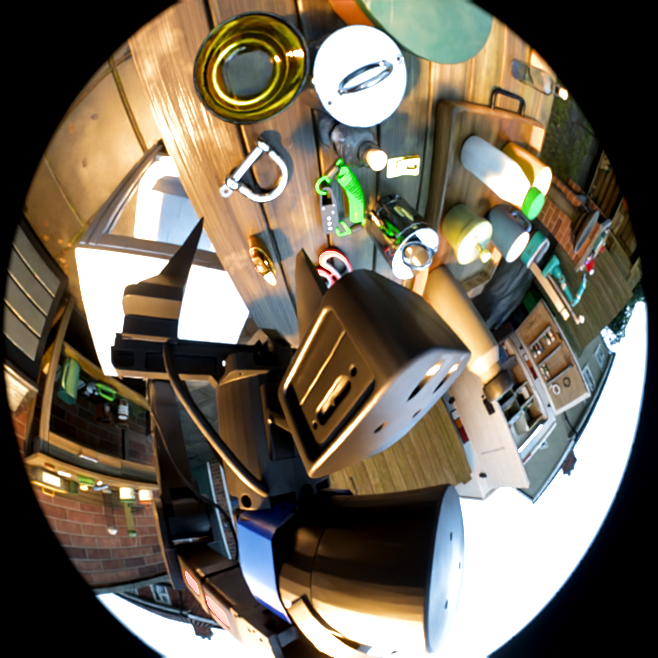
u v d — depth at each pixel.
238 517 0.086
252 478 0.078
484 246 0.339
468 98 0.186
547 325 2.267
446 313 0.430
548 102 0.155
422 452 2.296
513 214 0.356
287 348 0.110
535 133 0.210
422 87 0.174
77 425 0.829
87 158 0.379
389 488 2.138
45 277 0.446
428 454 2.278
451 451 2.260
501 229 0.347
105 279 0.280
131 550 0.802
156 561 0.962
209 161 0.182
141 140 0.493
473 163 0.235
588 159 1.027
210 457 3.872
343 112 0.130
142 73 0.078
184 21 0.059
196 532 0.207
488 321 3.876
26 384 0.280
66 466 0.413
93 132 0.328
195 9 0.053
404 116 0.204
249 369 0.092
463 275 0.530
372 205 0.301
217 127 0.159
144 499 0.927
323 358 0.055
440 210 0.298
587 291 1.986
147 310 0.078
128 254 0.280
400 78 0.112
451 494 0.064
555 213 1.339
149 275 0.330
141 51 0.059
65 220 0.460
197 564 0.145
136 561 0.781
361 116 0.135
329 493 0.107
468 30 0.068
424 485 2.112
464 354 0.053
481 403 2.113
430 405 0.070
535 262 2.034
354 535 0.059
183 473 0.254
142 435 1.537
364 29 0.078
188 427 2.463
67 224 0.479
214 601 0.099
